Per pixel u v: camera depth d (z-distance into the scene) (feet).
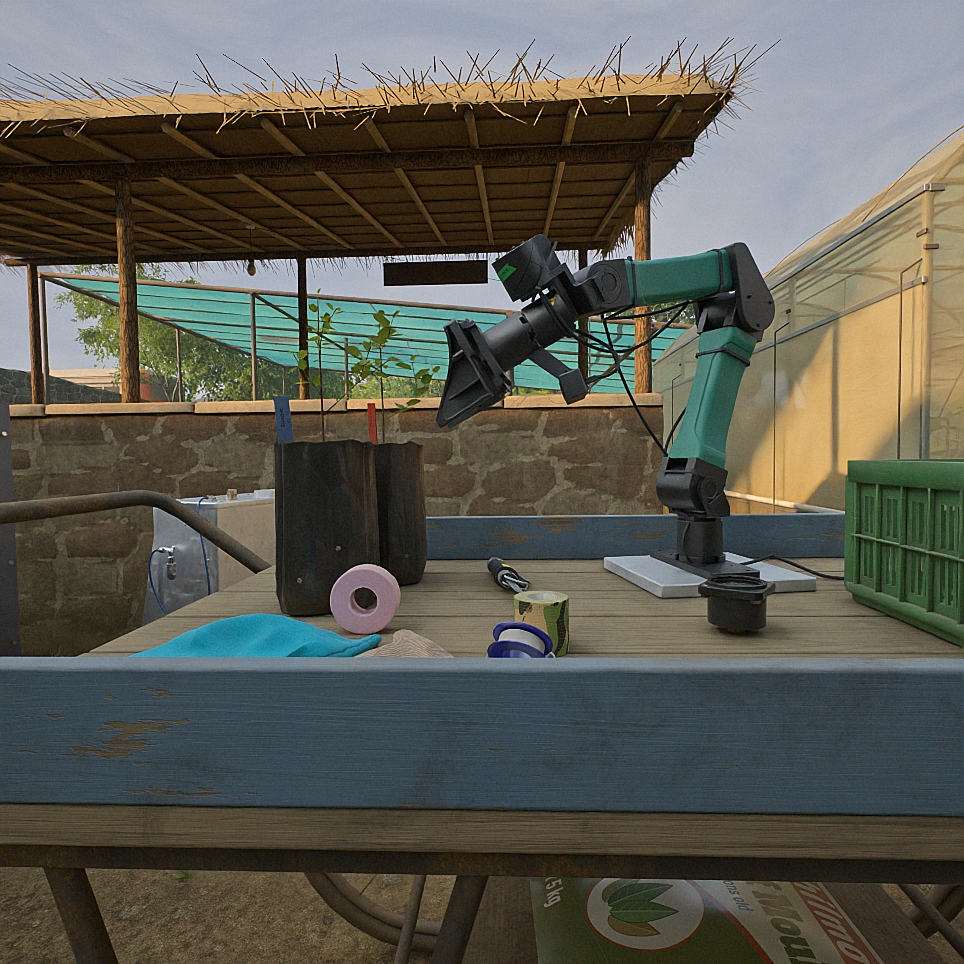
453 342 2.421
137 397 9.521
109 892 4.384
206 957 3.794
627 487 8.975
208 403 9.153
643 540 3.412
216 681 1.035
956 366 8.595
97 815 1.062
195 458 9.266
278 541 2.325
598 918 2.278
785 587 2.564
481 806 1.024
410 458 2.809
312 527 2.249
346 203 12.747
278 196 11.993
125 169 9.293
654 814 1.019
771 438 13.671
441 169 10.498
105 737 1.049
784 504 12.683
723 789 1.003
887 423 9.403
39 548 9.429
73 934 1.195
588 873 1.121
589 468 8.994
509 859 1.127
